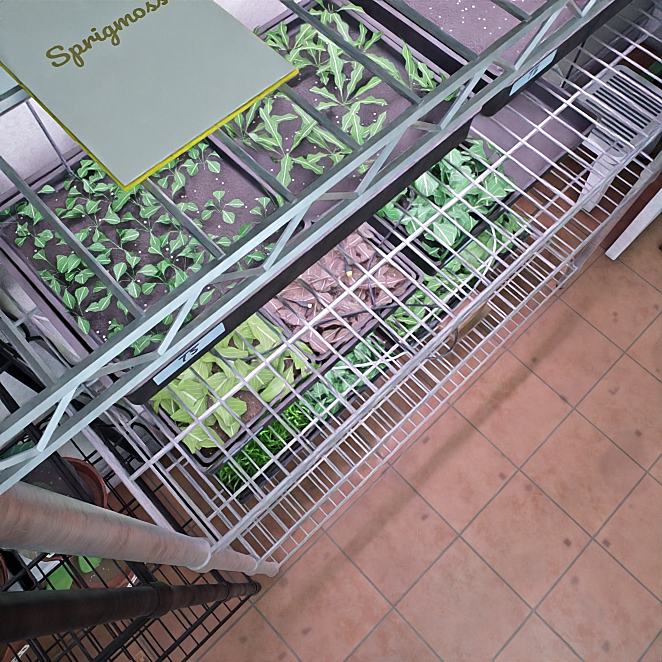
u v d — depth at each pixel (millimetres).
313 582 1495
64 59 219
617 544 1540
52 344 711
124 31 225
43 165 709
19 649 1245
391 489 1588
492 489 1591
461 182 1174
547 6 239
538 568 1515
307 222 641
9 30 224
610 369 1730
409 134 710
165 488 1581
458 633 1454
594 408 1683
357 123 679
